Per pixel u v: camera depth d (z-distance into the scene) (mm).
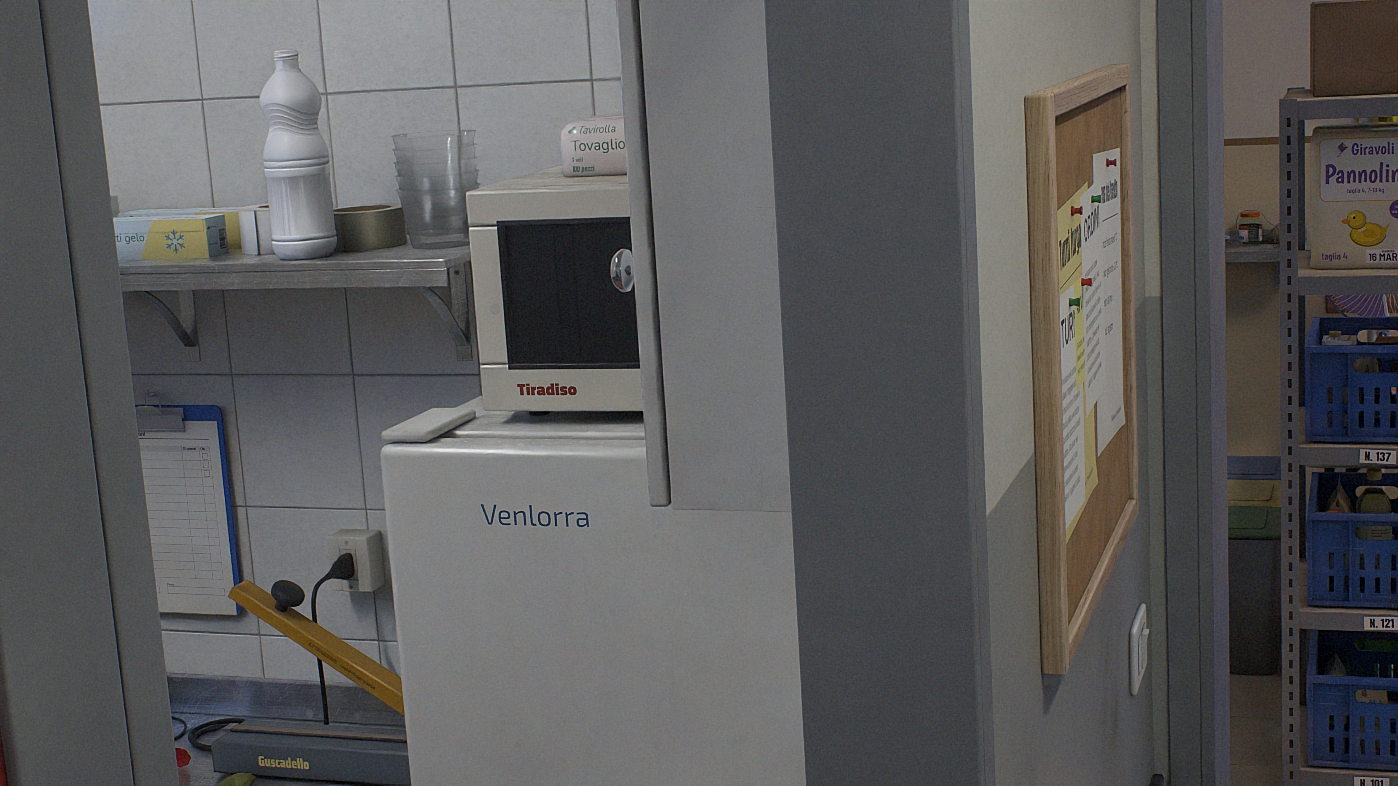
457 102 2745
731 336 1534
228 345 2937
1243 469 6101
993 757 1497
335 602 2966
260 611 2731
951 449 1405
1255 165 6570
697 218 1524
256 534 2986
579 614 2109
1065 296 1769
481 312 2175
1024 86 1649
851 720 1470
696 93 1504
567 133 2224
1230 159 6591
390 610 2939
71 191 440
